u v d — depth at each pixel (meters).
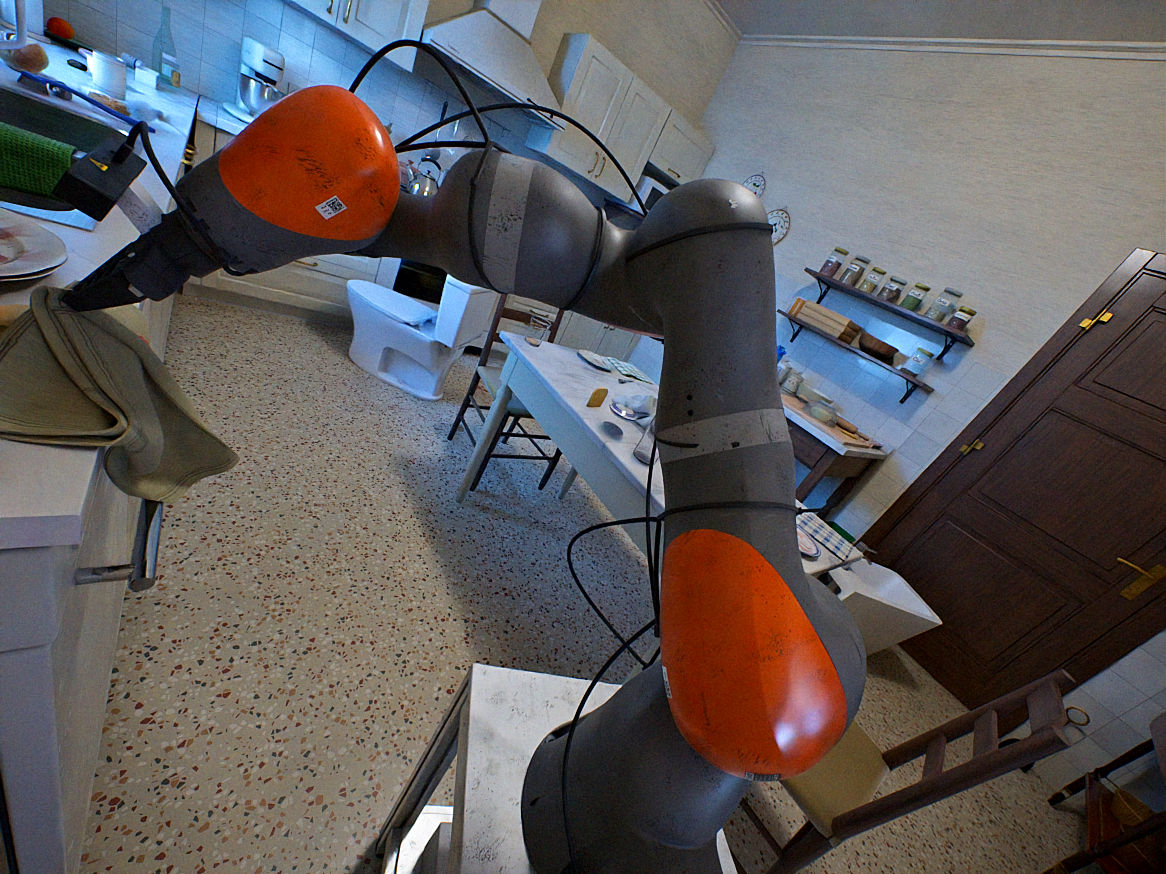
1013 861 1.634
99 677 0.713
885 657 2.426
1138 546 1.970
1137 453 1.994
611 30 3.129
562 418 1.413
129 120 1.249
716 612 0.375
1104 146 2.121
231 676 1.060
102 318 0.460
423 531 1.714
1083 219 2.156
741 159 3.556
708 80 3.704
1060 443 2.166
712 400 0.428
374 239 0.507
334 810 0.944
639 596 1.952
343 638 1.248
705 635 0.373
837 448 2.249
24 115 1.084
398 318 2.319
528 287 0.477
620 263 0.510
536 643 1.515
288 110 0.399
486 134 0.432
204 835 0.836
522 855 0.529
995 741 0.878
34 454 0.352
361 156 0.413
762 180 3.387
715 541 0.401
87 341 0.440
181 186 0.413
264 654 1.129
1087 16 2.043
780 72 3.361
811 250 3.103
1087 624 2.061
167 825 0.826
